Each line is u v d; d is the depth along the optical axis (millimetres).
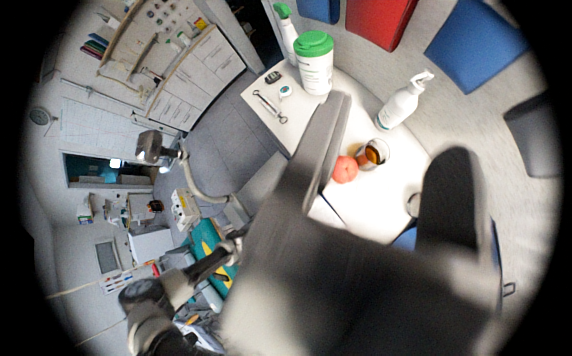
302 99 409
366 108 347
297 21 287
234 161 1504
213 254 213
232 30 786
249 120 1487
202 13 651
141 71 689
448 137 178
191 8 518
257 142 1429
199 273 148
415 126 272
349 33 213
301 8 169
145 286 68
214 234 793
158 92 912
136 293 52
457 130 144
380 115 285
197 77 1159
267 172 603
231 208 652
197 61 982
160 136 217
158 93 921
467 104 92
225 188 1522
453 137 163
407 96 172
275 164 595
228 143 1556
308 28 292
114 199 1394
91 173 1251
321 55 227
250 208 618
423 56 117
